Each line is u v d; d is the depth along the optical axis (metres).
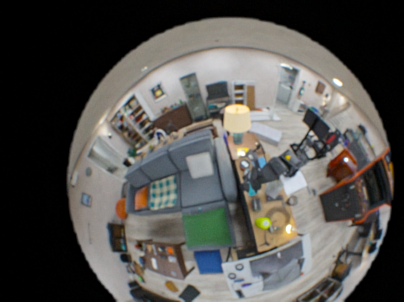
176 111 1.873
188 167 1.276
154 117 1.765
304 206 1.361
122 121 1.169
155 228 1.400
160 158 1.017
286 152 0.294
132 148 2.410
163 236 1.338
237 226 1.373
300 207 1.367
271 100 2.376
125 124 1.306
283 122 2.308
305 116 1.086
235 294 0.434
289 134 2.073
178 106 1.775
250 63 1.087
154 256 0.815
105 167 1.884
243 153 1.152
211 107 2.051
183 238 1.330
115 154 1.532
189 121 2.345
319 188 1.440
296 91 1.793
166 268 0.751
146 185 1.324
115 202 1.386
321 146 1.642
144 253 0.805
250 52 0.708
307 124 1.135
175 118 2.067
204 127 1.231
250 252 0.939
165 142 1.251
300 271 0.437
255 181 0.334
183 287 0.877
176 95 1.657
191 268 1.033
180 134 1.282
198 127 1.204
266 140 1.929
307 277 0.727
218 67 1.181
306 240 0.577
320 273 0.647
